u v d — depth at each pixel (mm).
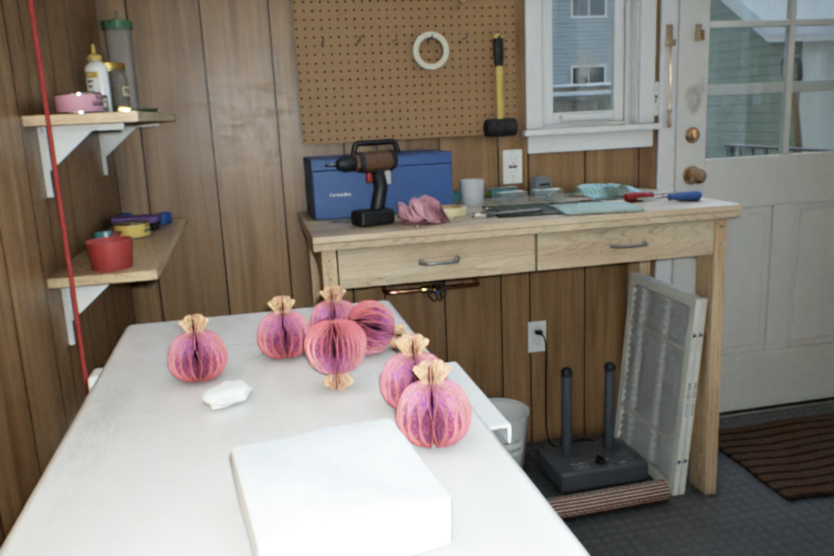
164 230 1992
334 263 1939
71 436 869
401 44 2351
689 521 2192
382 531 586
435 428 785
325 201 2186
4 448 1115
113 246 1458
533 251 2049
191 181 2319
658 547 2072
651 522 2196
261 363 1096
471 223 1998
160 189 2304
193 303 2394
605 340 2734
